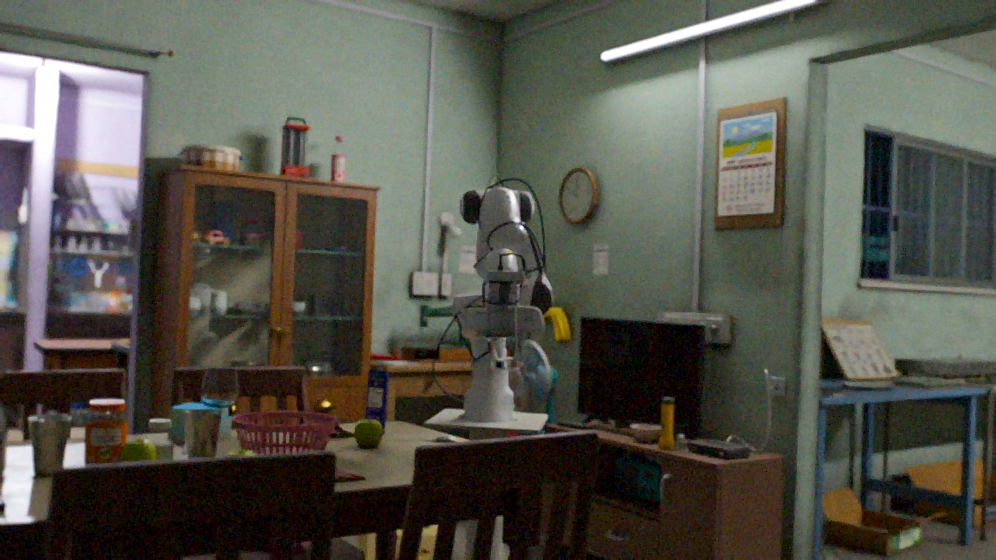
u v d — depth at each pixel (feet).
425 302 15.833
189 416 6.050
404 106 15.573
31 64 21.250
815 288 11.240
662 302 13.061
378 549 7.963
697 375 11.459
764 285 11.580
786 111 11.402
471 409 9.018
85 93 23.685
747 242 11.833
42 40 12.316
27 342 21.039
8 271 22.640
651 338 12.161
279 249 12.999
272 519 5.323
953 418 17.564
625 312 13.689
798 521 11.081
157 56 13.183
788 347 11.229
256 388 8.492
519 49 16.247
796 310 11.155
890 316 16.283
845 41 10.729
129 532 4.860
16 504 4.713
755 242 11.725
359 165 15.092
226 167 12.844
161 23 13.232
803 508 11.135
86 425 5.723
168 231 12.715
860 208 15.725
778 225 11.394
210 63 13.651
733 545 10.542
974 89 17.980
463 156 16.271
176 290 12.252
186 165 12.211
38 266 21.168
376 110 15.264
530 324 7.228
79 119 23.608
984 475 14.316
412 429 7.862
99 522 3.730
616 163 13.993
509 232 8.104
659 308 13.106
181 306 12.207
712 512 10.427
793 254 11.228
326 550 4.336
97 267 23.859
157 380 12.878
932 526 15.111
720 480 10.415
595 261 14.299
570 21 15.078
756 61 11.828
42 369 21.226
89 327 22.008
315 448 6.281
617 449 12.658
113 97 24.091
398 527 5.807
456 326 16.203
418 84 15.727
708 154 12.454
